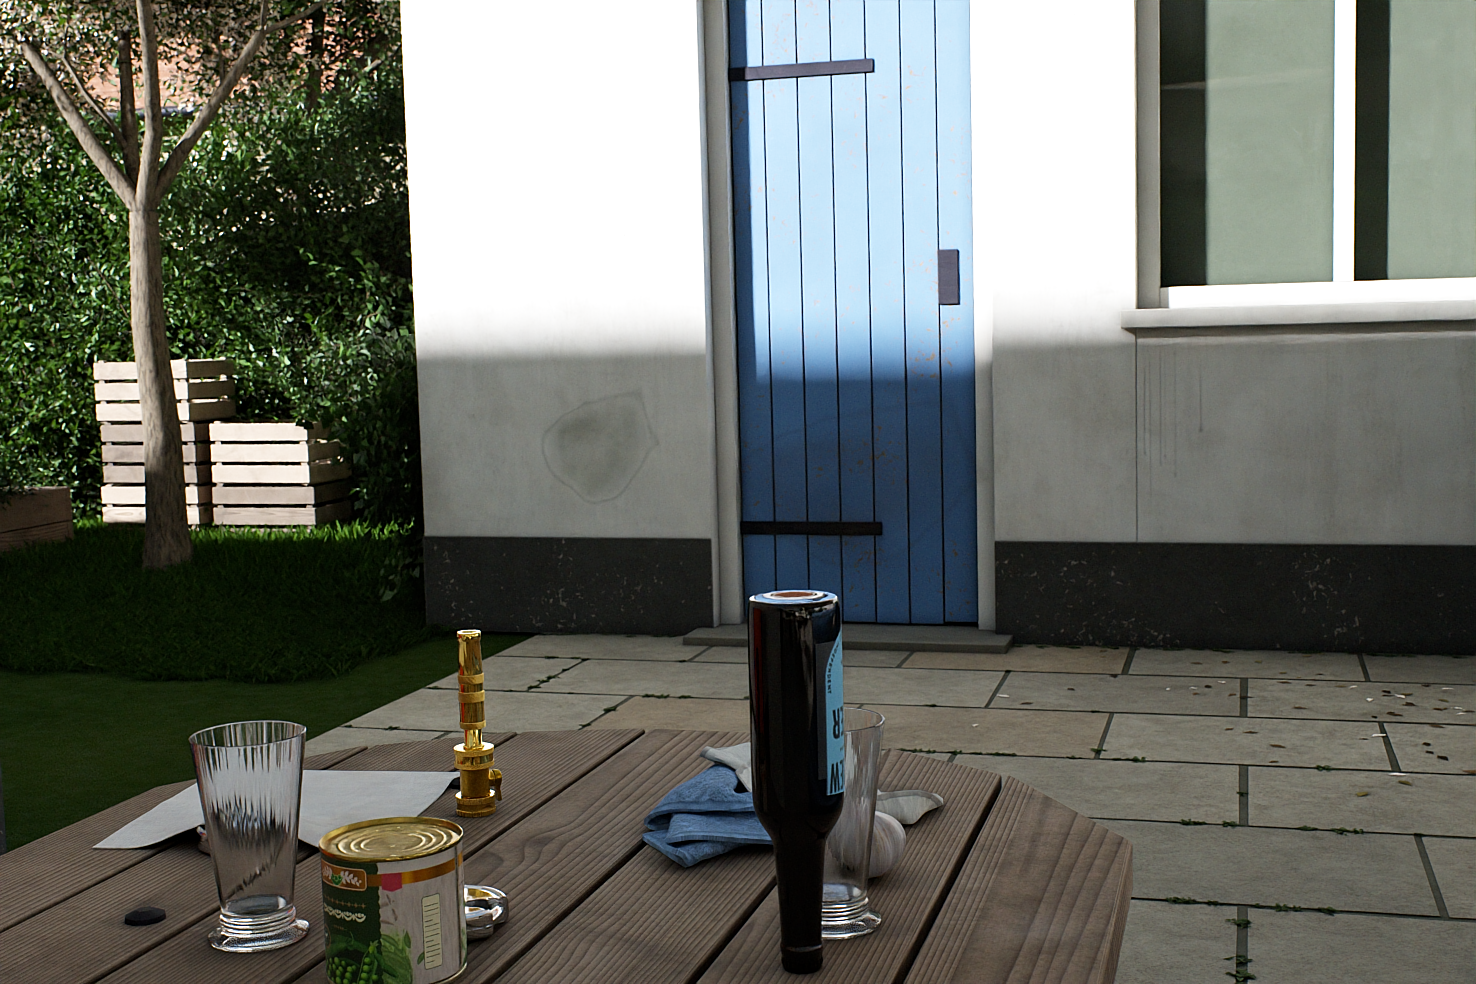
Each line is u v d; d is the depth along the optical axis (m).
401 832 1.093
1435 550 4.738
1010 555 5.059
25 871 1.305
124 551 7.370
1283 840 3.146
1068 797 3.463
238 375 8.260
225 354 8.161
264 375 8.088
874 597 5.306
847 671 4.755
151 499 6.979
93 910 1.212
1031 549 5.040
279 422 8.043
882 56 5.133
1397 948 2.606
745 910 1.180
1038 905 1.169
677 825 1.298
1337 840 3.137
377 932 1.033
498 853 1.317
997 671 4.710
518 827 1.384
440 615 5.585
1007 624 5.082
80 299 8.503
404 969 1.037
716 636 5.189
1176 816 3.313
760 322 5.317
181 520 7.019
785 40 5.208
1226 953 2.604
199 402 7.919
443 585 5.571
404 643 5.294
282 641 5.447
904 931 1.127
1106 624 5.003
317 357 7.851
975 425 5.168
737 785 1.380
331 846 1.064
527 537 5.474
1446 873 2.941
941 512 5.222
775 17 5.209
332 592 6.256
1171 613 4.949
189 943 1.141
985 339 5.094
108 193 8.624
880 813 1.239
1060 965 1.061
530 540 5.472
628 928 1.146
